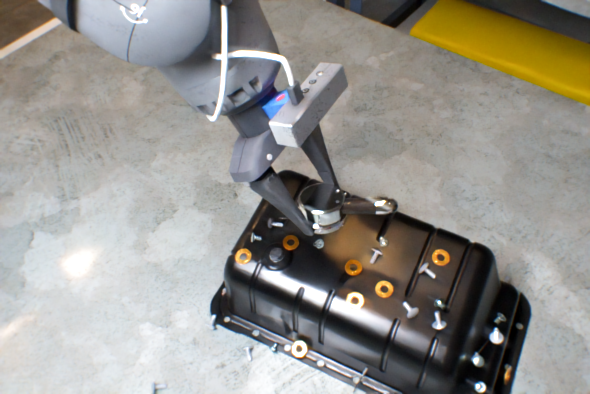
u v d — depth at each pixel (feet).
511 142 3.309
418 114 3.474
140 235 2.946
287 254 2.401
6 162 3.287
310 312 2.323
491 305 2.428
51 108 3.568
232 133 3.402
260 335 2.577
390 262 2.368
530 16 5.536
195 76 1.590
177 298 2.711
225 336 2.584
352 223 2.464
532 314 2.625
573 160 3.212
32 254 2.887
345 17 4.125
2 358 2.543
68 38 4.022
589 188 3.083
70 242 2.928
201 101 1.658
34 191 3.147
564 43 4.791
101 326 2.630
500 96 3.559
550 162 3.206
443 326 2.184
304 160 3.253
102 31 1.383
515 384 2.424
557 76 4.529
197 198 3.092
